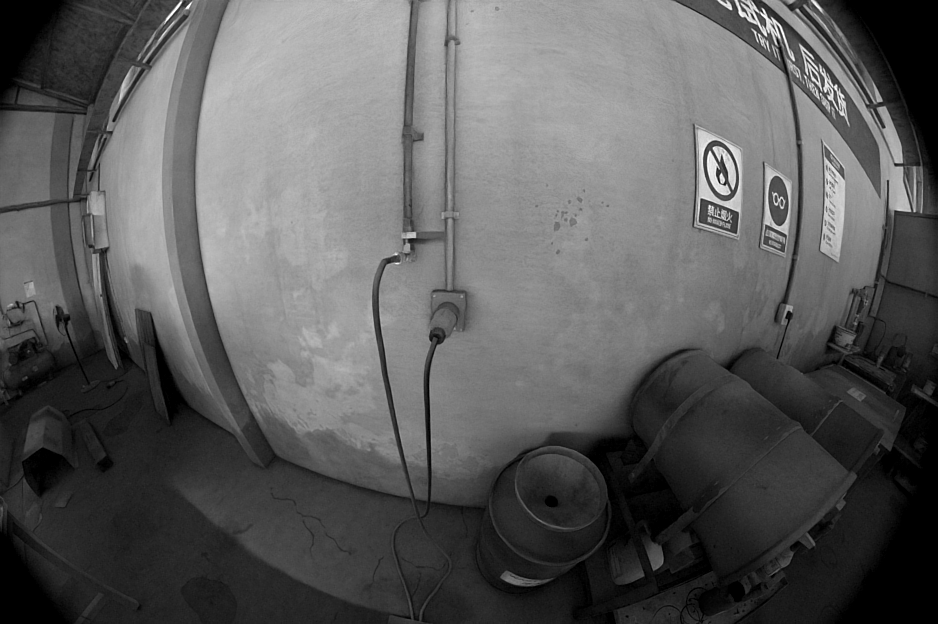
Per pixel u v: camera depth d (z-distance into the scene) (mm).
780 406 275
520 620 413
